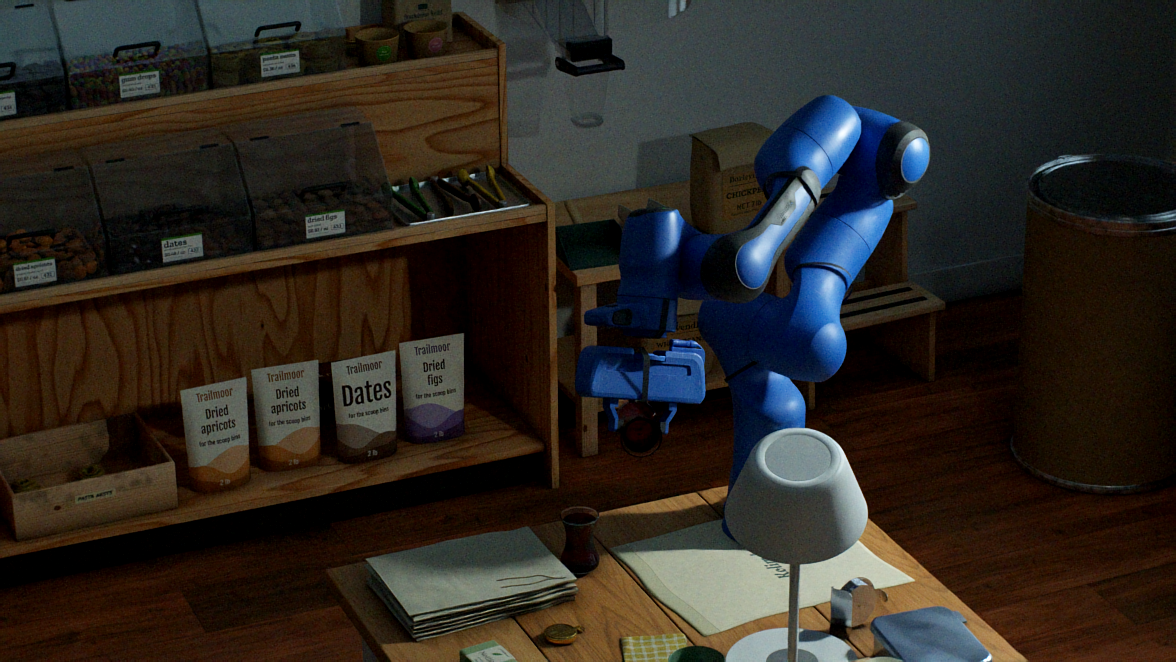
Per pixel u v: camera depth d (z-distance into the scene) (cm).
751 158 617.3
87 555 576.1
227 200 573.6
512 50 628.4
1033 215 595.5
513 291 612.4
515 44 628.2
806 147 402.9
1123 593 564.1
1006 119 691.3
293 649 547.5
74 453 597.3
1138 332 589.4
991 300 705.2
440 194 588.8
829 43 661.8
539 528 429.1
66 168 550.6
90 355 611.4
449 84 594.1
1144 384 594.8
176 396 623.8
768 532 370.7
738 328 412.3
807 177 398.0
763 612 403.9
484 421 620.1
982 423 639.0
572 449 629.0
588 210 640.5
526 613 404.7
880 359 672.5
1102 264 584.1
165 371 620.3
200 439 584.8
